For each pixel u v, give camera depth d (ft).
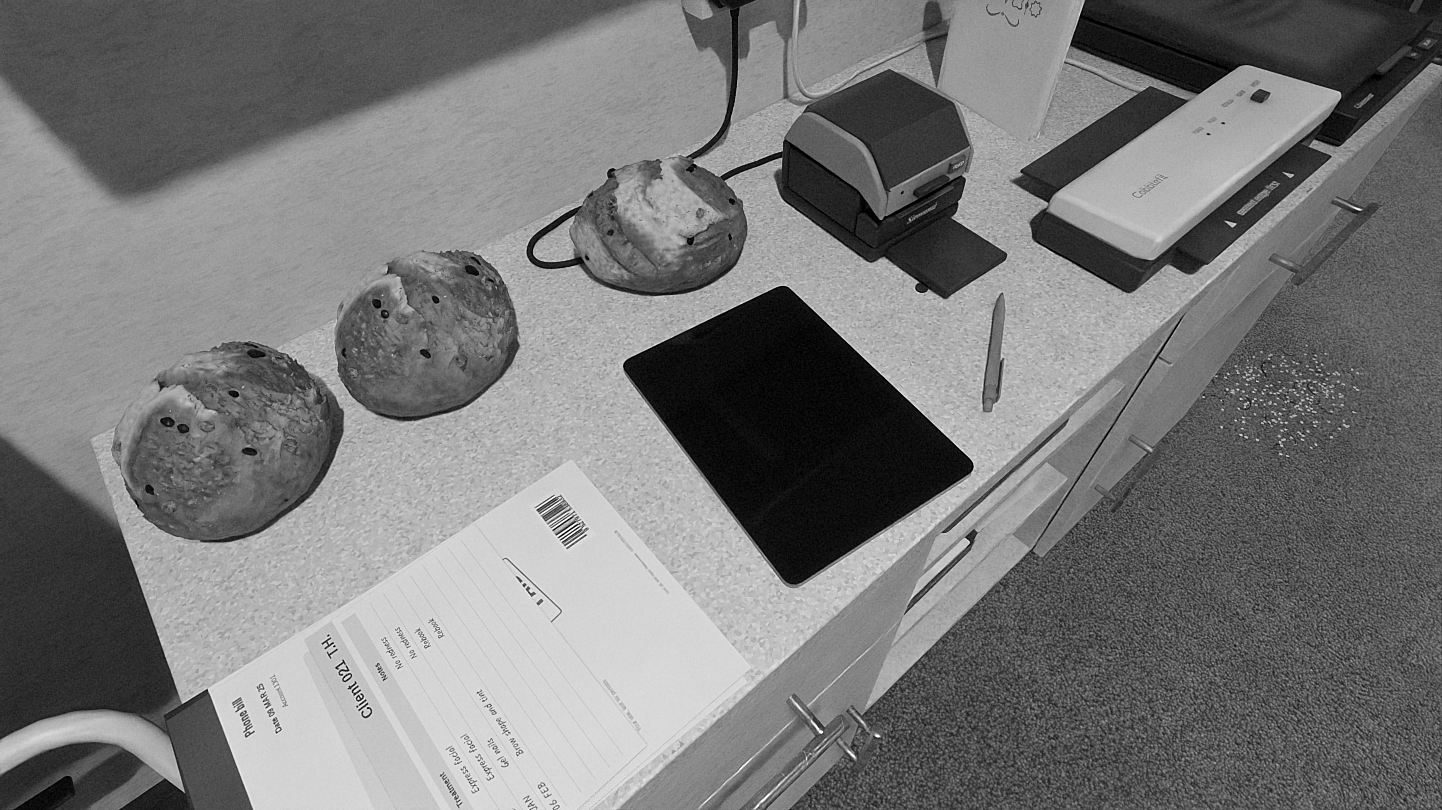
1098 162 2.419
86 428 1.939
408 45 1.893
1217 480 4.619
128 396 1.960
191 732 1.469
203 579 1.682
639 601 1.610
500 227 2.411
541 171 2.385
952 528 2.575
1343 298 5.576
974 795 3.564
